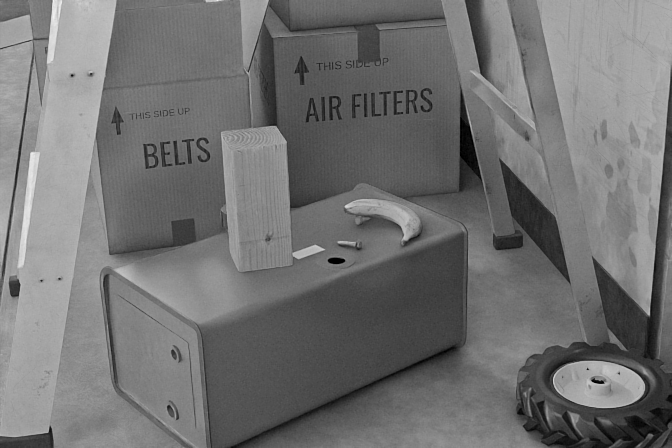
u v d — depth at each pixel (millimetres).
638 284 2013
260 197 1821
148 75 2378
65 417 1931
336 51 2587
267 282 1827
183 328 1744
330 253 1915
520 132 2034
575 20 2168
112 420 1919
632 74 1951
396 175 2728
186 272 1867
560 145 1873
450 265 2000
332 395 1912
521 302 2258
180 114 2429
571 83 2218
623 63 1981
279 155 1802
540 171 2435
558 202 1907
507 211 2443
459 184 2820
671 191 1909
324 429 1879
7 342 2168
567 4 2198
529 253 2457
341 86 2621
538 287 2313
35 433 1826
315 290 1819
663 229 1953
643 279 1991
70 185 1707
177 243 2535
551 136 1865
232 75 2426
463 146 2957
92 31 1641
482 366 2044
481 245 2500
